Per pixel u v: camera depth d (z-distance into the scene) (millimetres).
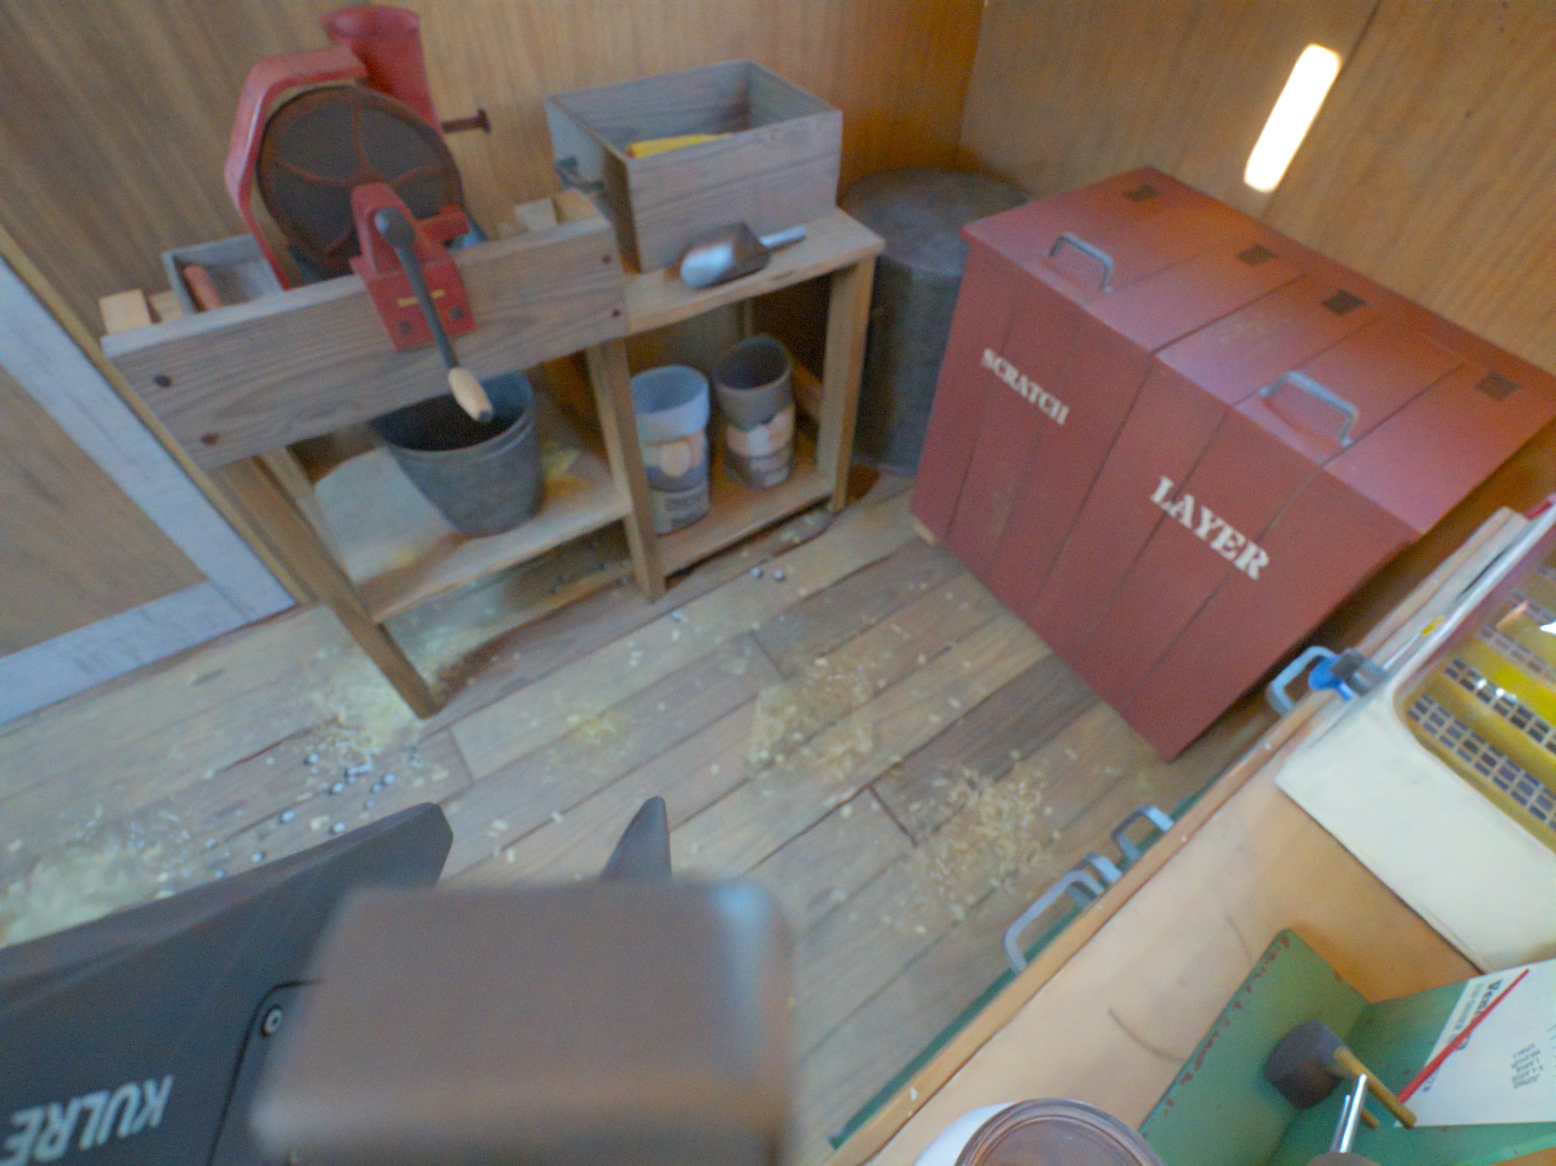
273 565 1451
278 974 96
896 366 1675
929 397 1726
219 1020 86
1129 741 1520
